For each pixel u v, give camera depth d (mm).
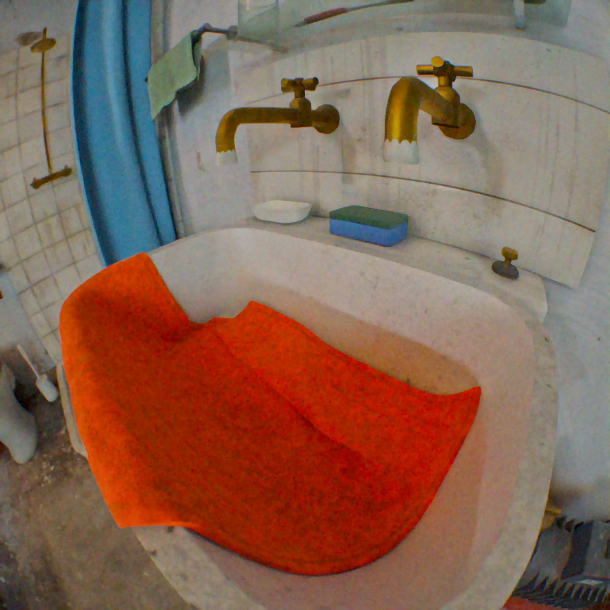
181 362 355
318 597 78
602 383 230
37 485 614
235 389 318
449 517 117
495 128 215
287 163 445
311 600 74
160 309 372
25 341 962
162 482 99
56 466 727
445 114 182
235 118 239
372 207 385
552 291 261
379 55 245
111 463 96
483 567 56
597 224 181
